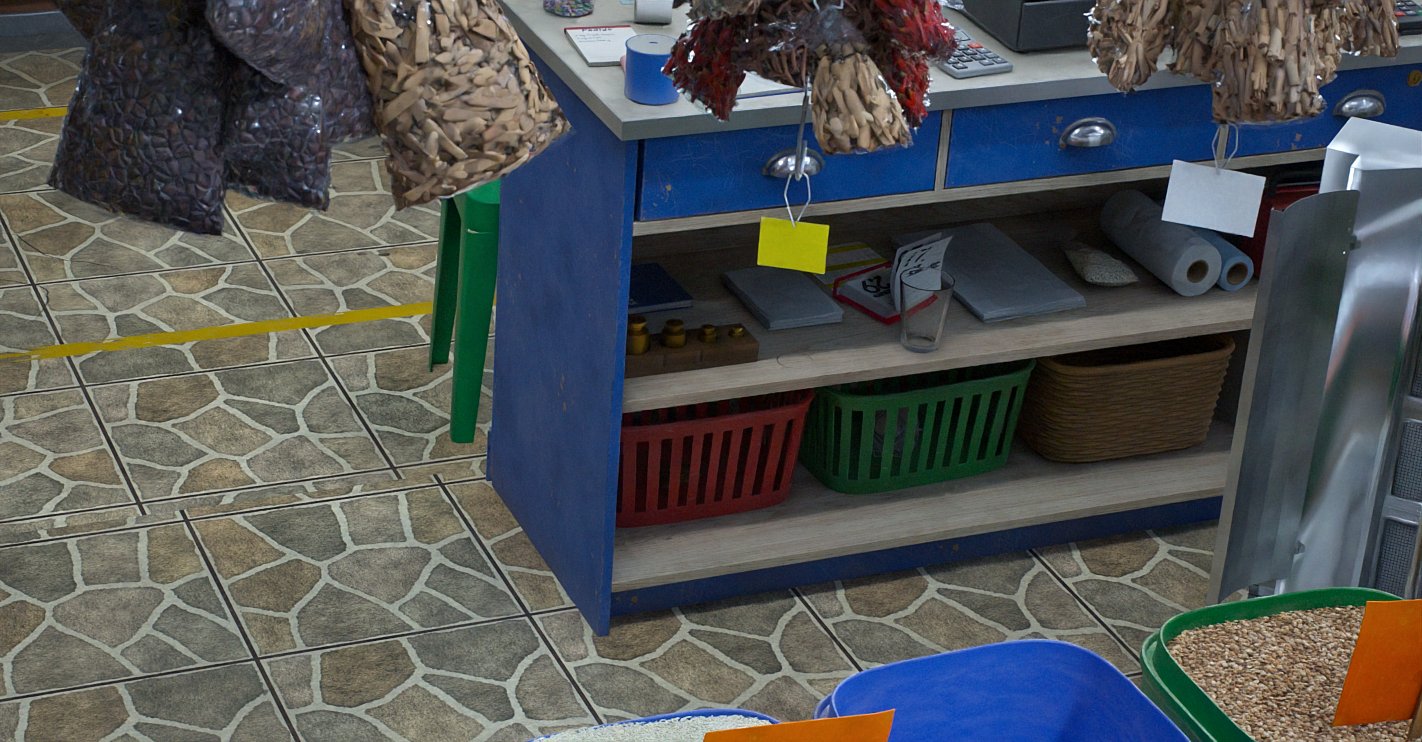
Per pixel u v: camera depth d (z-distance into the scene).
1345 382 4.292
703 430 4.689
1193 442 5.127
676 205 4.321
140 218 2.165
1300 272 4.163
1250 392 4.173
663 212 4.317
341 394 5.312
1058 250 5.096
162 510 4.891
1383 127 4.286
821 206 4.425
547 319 4.660
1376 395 4.318
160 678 4.434
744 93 4.299
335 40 2.156
